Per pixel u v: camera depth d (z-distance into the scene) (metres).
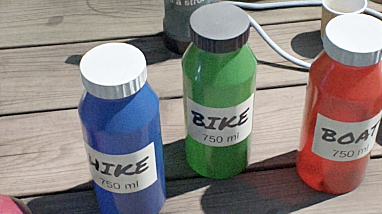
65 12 0.991
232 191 0.733
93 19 0.977
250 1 1.003
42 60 0.909
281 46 0.921
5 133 0.807
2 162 0.773
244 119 0.688
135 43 0.933
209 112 0.668
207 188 0.737
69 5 1.005
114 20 0.975
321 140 0.674
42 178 0.753
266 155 0.771
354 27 0.619
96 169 0.648
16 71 0.893
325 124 0.655
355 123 0.644
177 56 0.910
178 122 0.815
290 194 0.728
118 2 1.008
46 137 0.801
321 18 0.908
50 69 0.895
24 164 0.770
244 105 0.672
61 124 0.817
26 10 0.997
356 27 0.619
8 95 0.858
